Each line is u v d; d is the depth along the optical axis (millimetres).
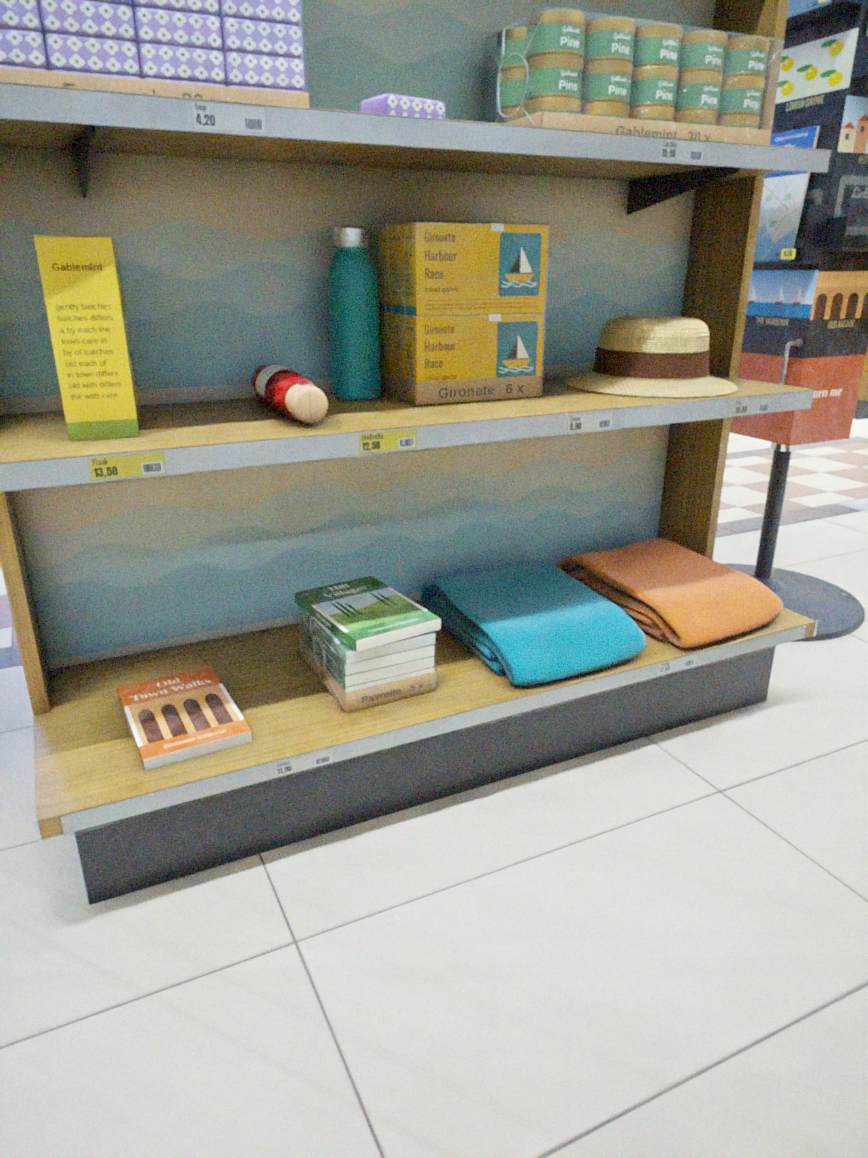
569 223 1254
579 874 971
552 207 1232
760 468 2949
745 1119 693
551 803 1100
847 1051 753
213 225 1034
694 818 1069
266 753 933
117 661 1155
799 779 1151
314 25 1010
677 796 1114
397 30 1054
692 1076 731
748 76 1096
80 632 1132
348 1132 683
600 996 808
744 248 1264
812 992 813
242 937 881
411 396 1069
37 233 955
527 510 1401
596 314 1330
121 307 824
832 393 1533
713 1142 675
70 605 1114
